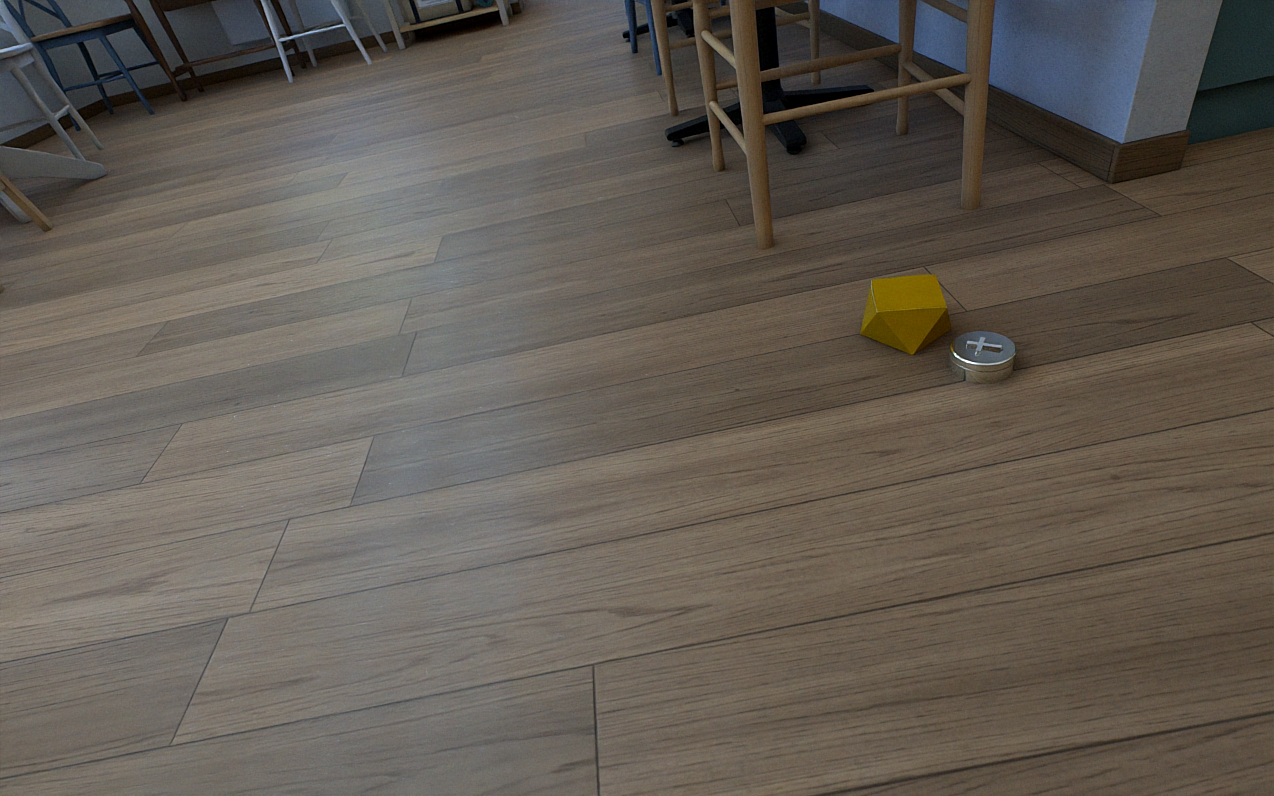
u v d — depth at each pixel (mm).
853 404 800
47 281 1740
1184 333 790
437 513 786
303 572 751
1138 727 478
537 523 743
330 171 2075
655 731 540
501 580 690
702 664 577
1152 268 901
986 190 1166
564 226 1389
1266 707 473
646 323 1030
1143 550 584
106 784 592
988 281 948
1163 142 1066
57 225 2178
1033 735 487
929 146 1363
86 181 2637
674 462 779
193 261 1650
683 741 529
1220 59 1051
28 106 3685
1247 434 660
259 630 697
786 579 628
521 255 1315
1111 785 454
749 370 890
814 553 645
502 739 558
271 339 1229
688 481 751
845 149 1434
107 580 801
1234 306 811
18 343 1442
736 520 694
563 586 669
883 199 1213
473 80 2786
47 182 2767
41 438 1099
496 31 3771
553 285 1189
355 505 824
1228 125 1146
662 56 1769
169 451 997
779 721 528
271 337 1235
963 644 548
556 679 591
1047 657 528
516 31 3631
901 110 1410
